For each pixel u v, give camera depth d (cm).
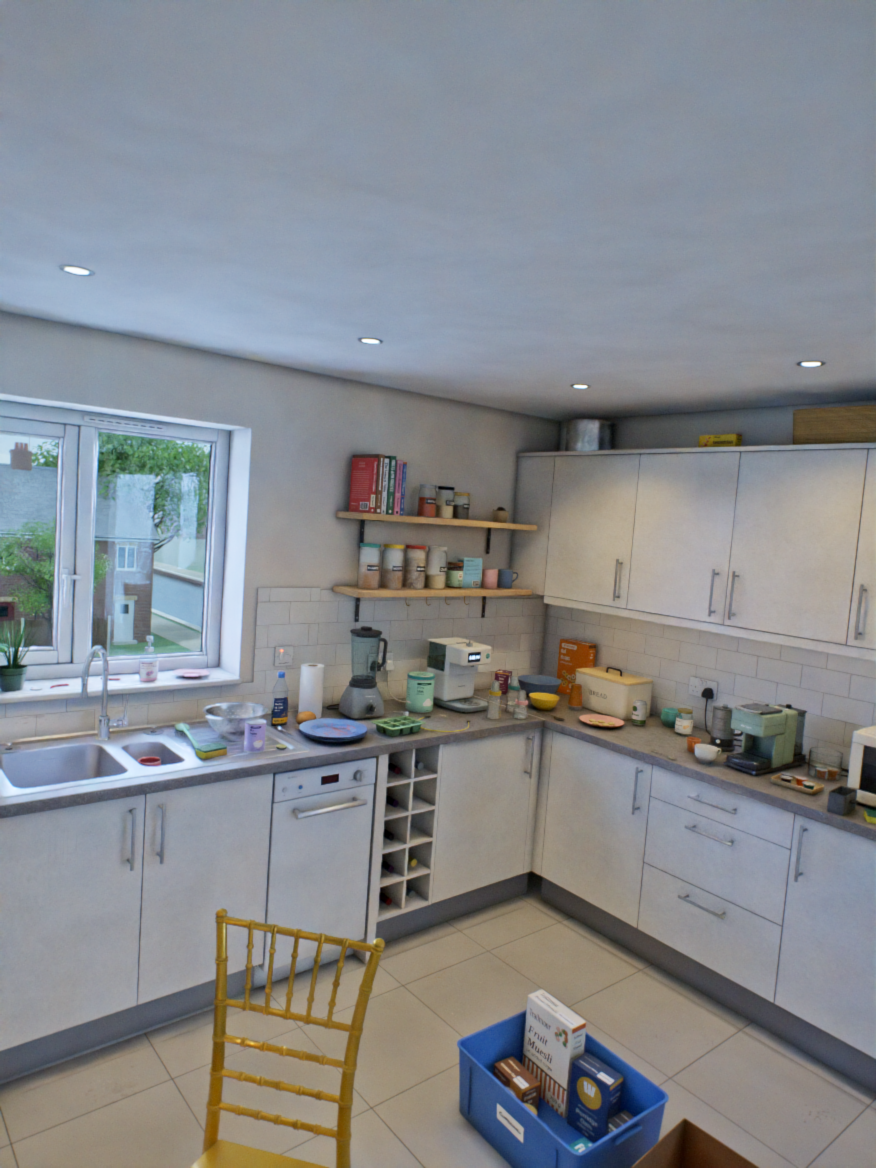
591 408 382.3
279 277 201.0
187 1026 268.9
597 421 389.7
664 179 130.1
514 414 415.0
